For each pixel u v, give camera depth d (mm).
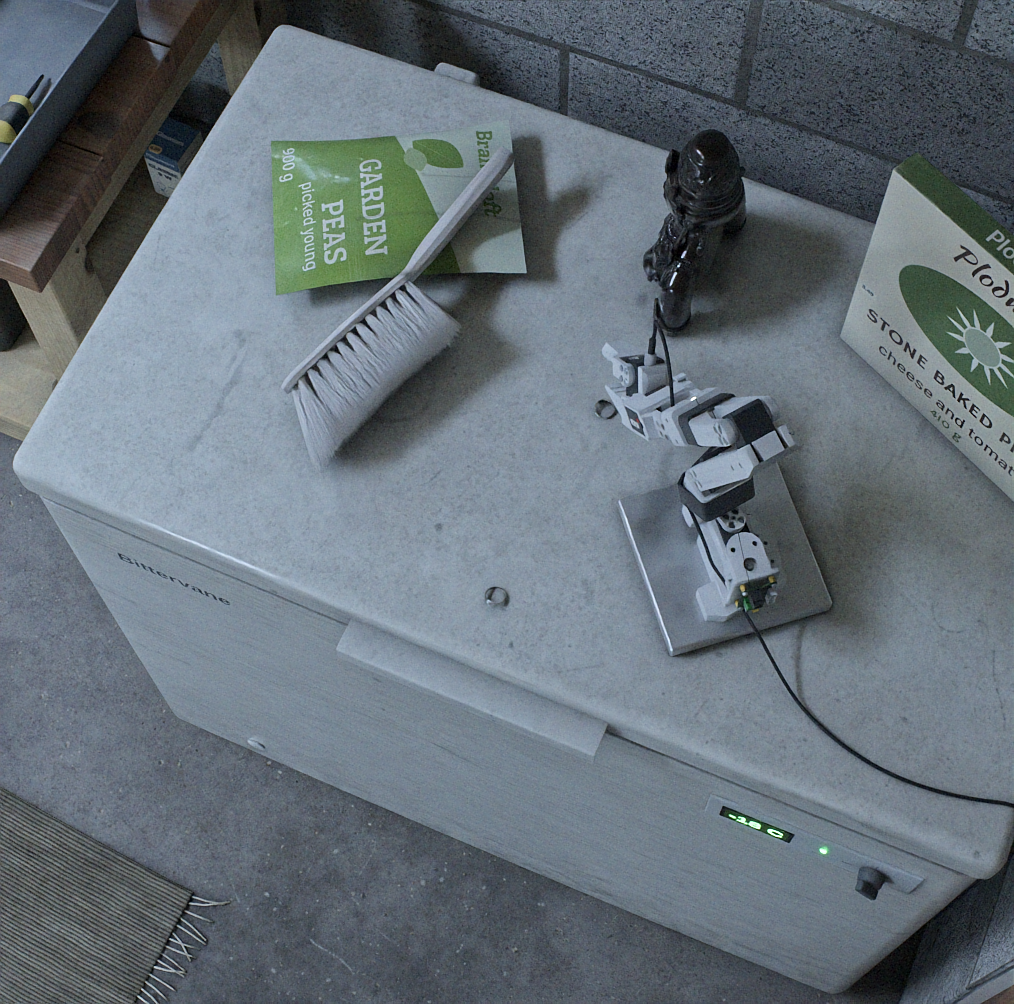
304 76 1842
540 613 1582
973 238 1401
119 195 2510
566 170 1783
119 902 2320
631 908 2242
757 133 2056
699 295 1717
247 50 2154
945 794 1498
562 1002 2259
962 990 1835
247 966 2287
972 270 1429
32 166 1748
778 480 1613
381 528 1620
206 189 1784
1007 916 1756
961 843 1484
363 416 1621
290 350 1701
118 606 1972
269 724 2176
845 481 1629
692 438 1436
